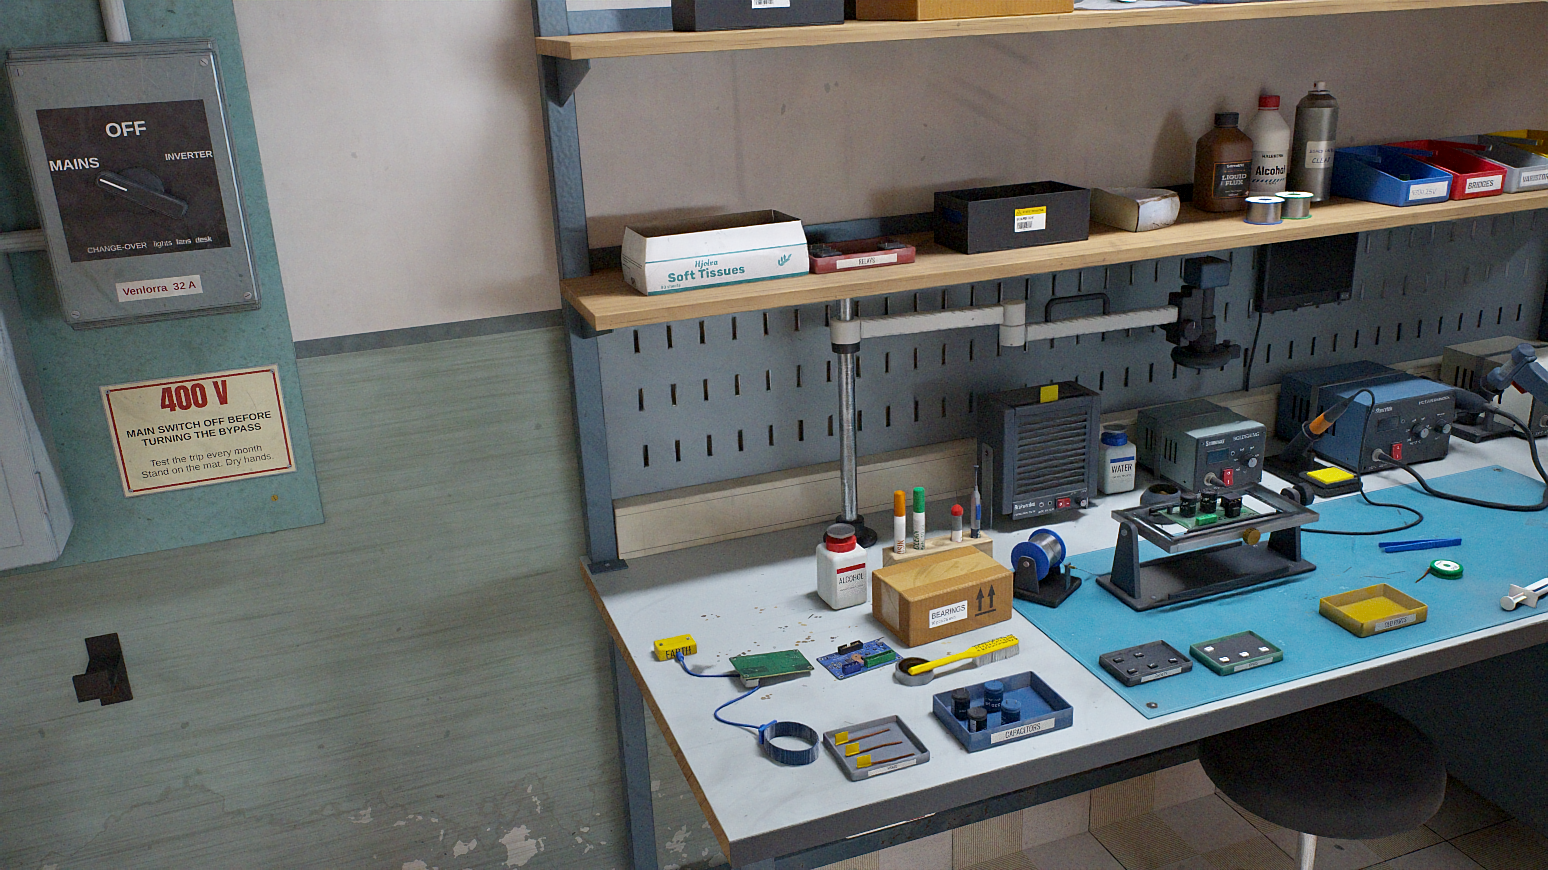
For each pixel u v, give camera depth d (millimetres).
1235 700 1455
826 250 1714
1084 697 1474
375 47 1603
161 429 1618
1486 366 2246
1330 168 2038
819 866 2196
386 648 1854
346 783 1897
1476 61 2244
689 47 1461
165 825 1817
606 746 2038
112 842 1797
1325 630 1595
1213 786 2566
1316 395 2134
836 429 1985
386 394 1741
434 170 1674
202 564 1723
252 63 1560
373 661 1853
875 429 2010
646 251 1586
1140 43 1993
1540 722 2099
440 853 1990
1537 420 2182
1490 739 2202
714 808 1303
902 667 1529
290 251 1641
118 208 1421
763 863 1361
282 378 1653
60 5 1442
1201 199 2005
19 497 1462
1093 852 2416
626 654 1643
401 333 1723
